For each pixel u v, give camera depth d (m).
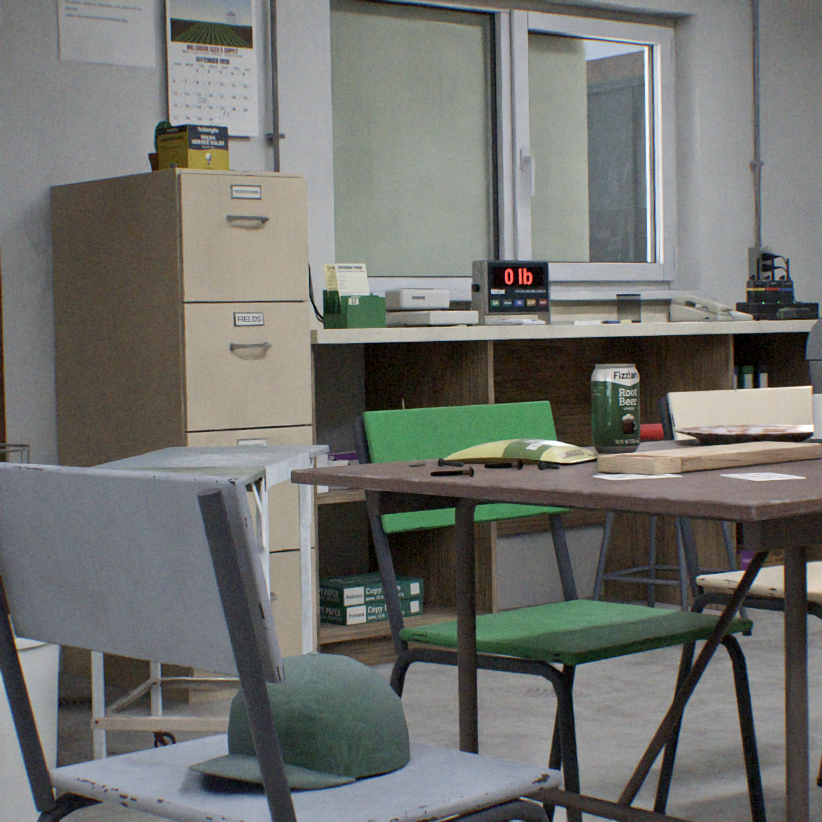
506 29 6.342
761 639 5.554
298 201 4.900
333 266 5.328
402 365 5.726
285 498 4.897
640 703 4.652
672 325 5.824
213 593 1.720
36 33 5.163
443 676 5.065
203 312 4.731
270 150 5.643
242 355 4.805
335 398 5.812
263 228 4.835
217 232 4.750
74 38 5.232
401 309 5.513
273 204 4.852
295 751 1.916
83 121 5.258
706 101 6.793
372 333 5.113
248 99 5.567
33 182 5.168
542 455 2.451
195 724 3.743
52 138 5.200
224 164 4.876
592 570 6.499
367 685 1.967
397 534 5.781
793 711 2.094
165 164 4.871
